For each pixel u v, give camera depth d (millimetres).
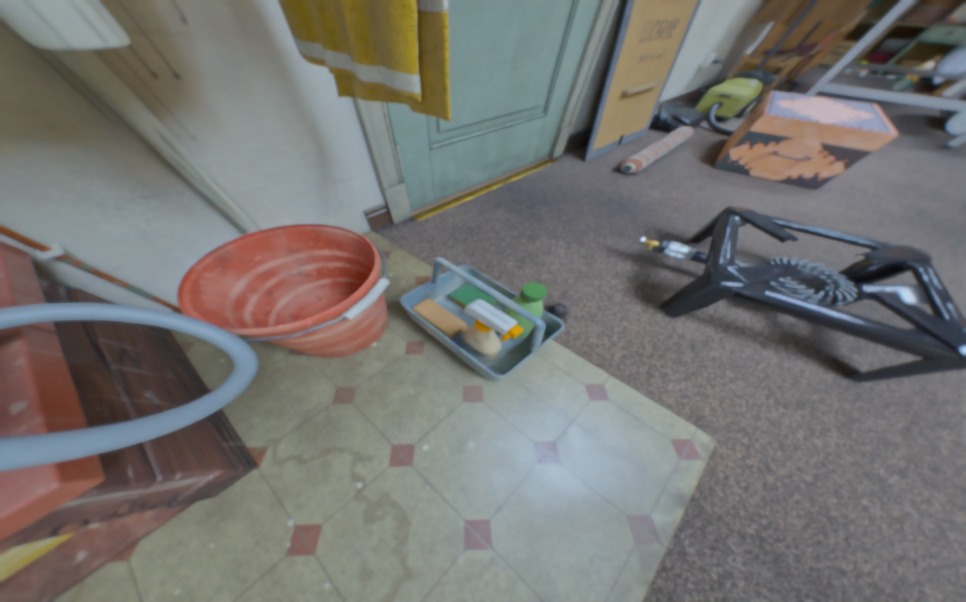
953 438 490
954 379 568
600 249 821
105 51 342
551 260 782
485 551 373
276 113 496
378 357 561
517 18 678
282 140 531
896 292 554
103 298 494
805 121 991
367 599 341
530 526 392
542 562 367
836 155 1016
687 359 581
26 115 337
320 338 423
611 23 904
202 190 474
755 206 1017
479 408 499
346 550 370
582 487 424
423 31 285
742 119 1739
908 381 562
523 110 939
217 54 402
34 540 229
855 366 582
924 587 364
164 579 347
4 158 348
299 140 550
